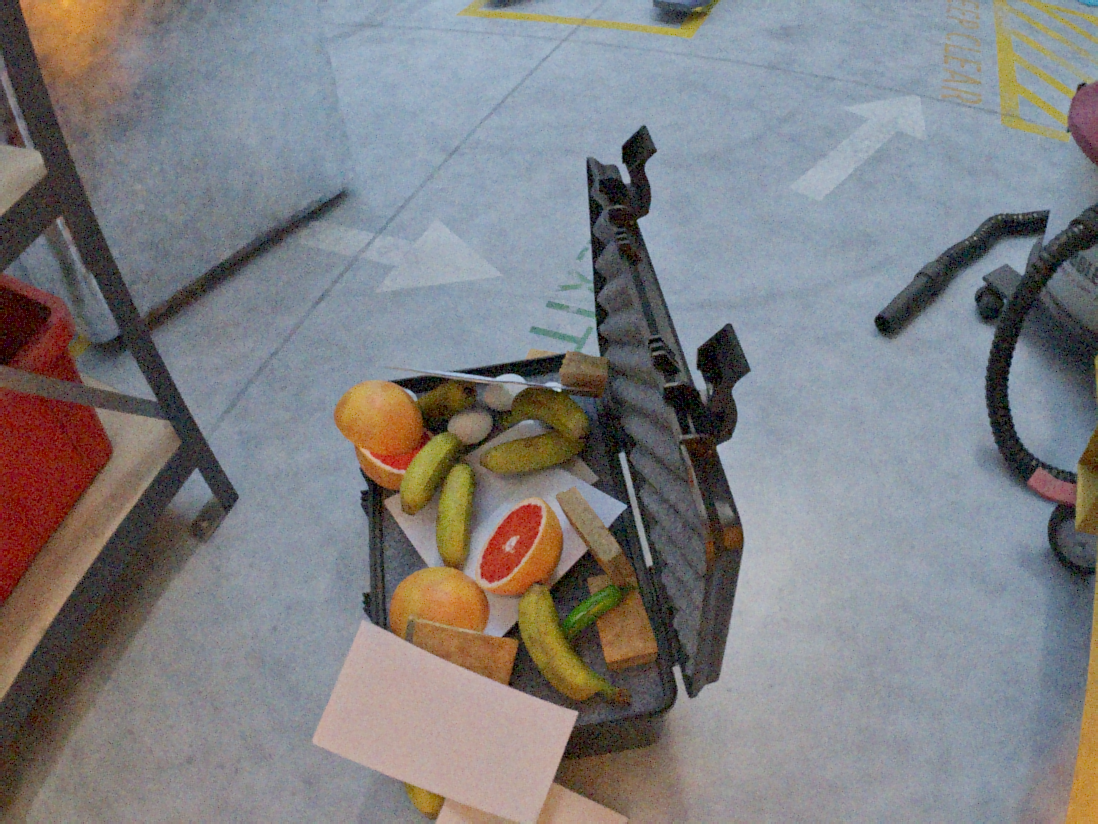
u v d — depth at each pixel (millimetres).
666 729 862
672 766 827
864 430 1168
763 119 1804
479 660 763
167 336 1373
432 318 1379
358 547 1055
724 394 577
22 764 755
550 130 1801
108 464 955
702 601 591
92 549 855
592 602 803
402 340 1343
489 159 1727
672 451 684
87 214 768
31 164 721
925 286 1330
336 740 625
